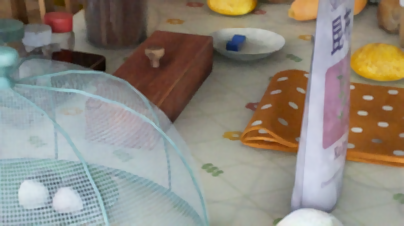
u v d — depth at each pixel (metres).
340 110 0.972
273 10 1.584
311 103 0.929
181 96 1.197
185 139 1.140
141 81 1.166
